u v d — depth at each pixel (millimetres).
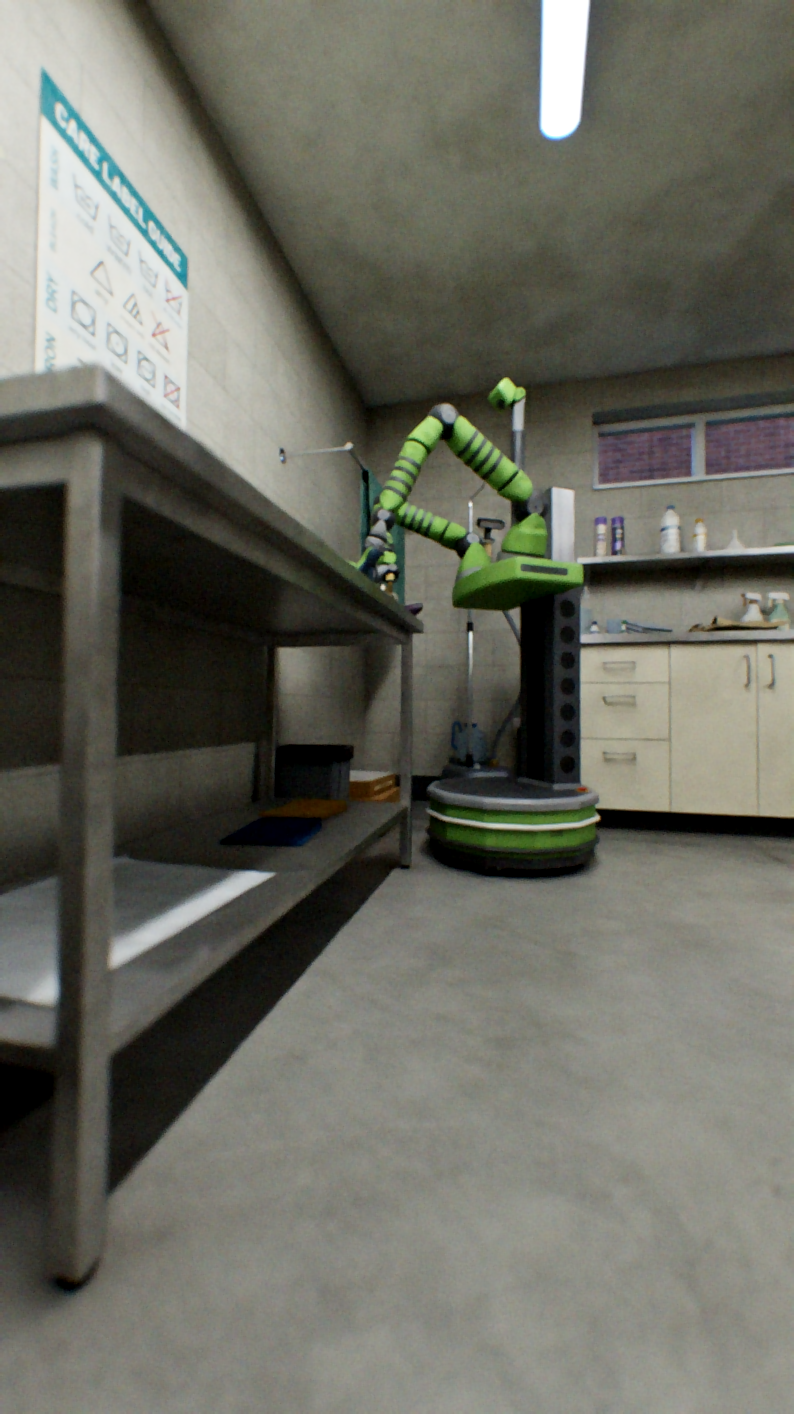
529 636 2137
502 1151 673
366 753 3353
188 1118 723
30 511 753
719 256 2261
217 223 1786
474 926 1372
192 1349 463
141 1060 842
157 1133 698
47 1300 500
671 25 1501
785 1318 490
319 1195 610
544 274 2361
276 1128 707
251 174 1928
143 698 1448
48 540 883
